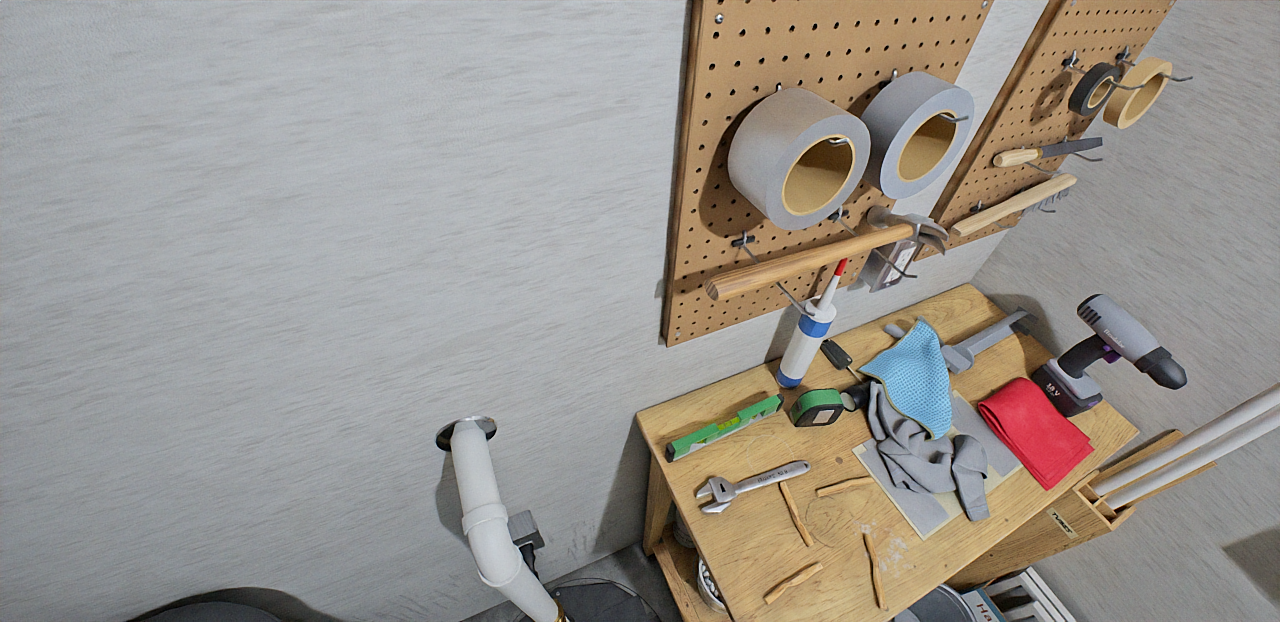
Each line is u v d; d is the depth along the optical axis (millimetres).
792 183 473
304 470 555
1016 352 959
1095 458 797
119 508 464
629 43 365
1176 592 843
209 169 297
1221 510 750
